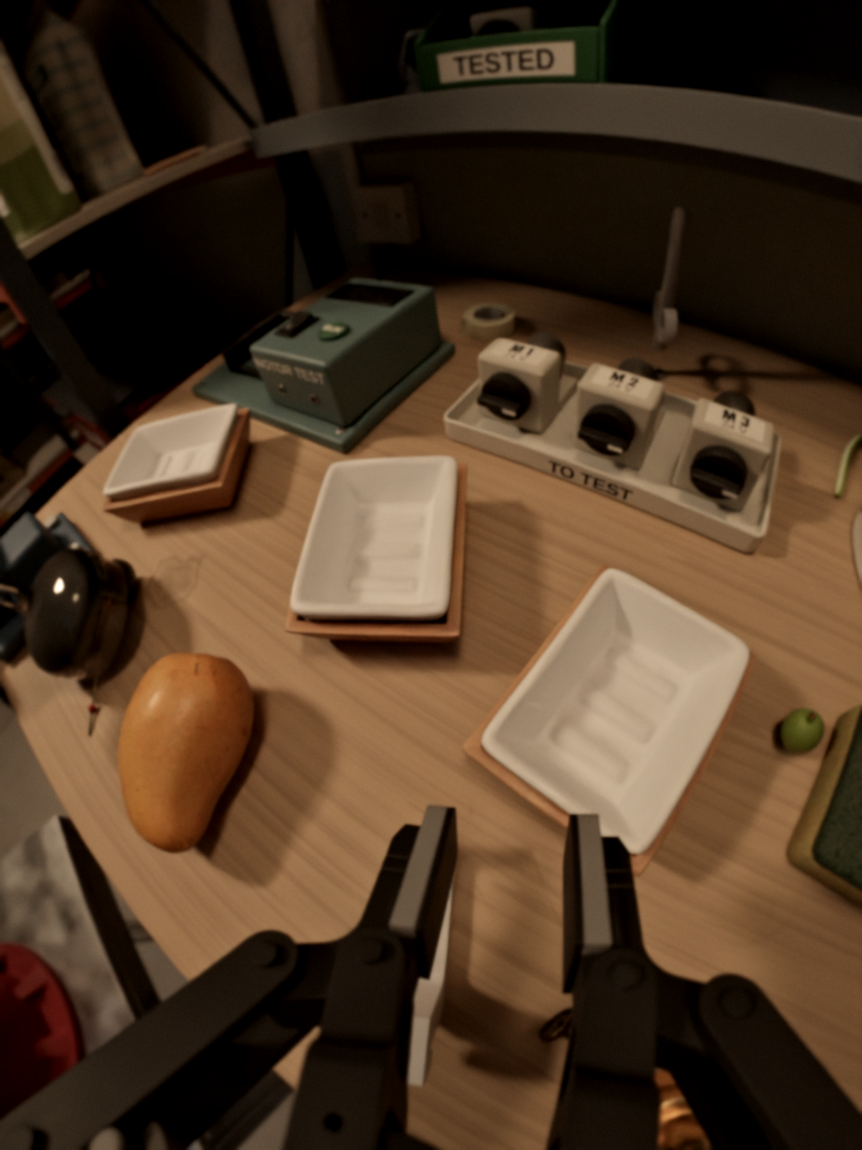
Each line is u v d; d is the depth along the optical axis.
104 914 0.343
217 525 0.357
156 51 0.482
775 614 0.247
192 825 0.192
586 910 0.072
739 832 0.184
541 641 0.264
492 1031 0.150
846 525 0.273
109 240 1.041
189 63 0.483
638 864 0.159
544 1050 0.142
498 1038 0.148
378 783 0.230
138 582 0.335
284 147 0.364
